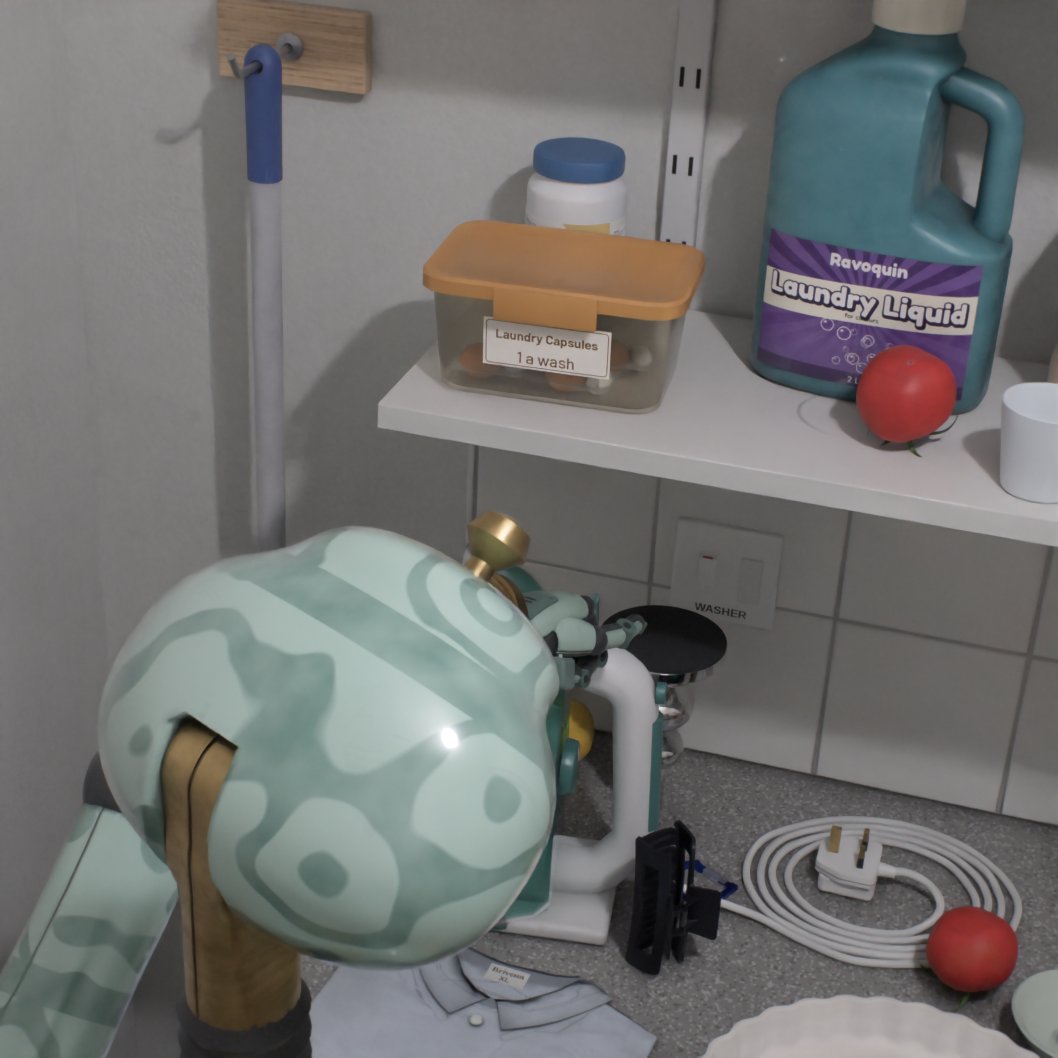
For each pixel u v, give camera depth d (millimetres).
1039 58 1279
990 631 1475
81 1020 855
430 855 550
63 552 1636
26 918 1692
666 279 1238
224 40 1428
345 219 1485
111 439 1646
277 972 615
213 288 1548
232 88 1463
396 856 548
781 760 1585
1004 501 1161
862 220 1220
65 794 1723
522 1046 1273
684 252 1283
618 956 1375
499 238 1292
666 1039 1302
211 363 1581
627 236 1304
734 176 1377
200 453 1625
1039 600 1453
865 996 1350
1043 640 1465
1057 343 1247
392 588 589
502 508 1554
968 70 1197
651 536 1526
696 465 1195
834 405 1276
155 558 1690
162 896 886
